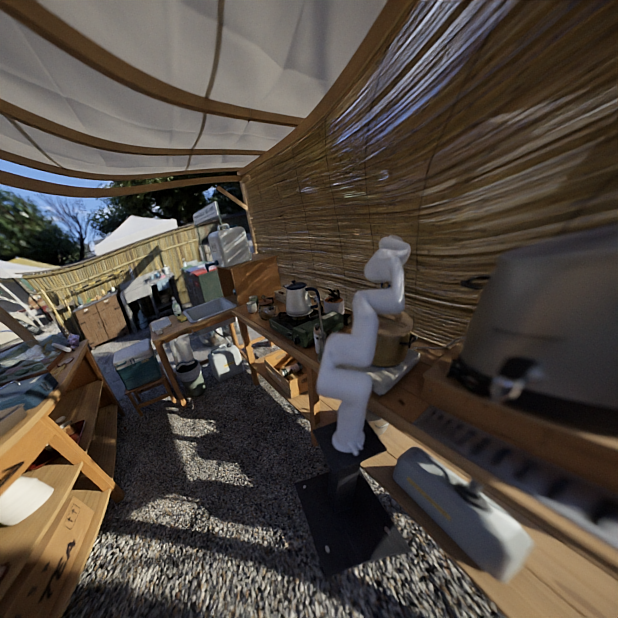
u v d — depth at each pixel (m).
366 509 0.982
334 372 0.670
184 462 1.492
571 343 0.430
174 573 0.951
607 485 0.500
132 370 1.864
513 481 0.488
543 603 0.697
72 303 3.677
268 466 1.376
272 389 2.087
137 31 0.748
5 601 0.828
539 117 0.610
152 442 1.714
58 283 3.486
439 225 0.760
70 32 0.779
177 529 1.065
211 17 0.721
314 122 1.066
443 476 0.723
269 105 1.015
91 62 0.801
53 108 0.960
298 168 1.291
